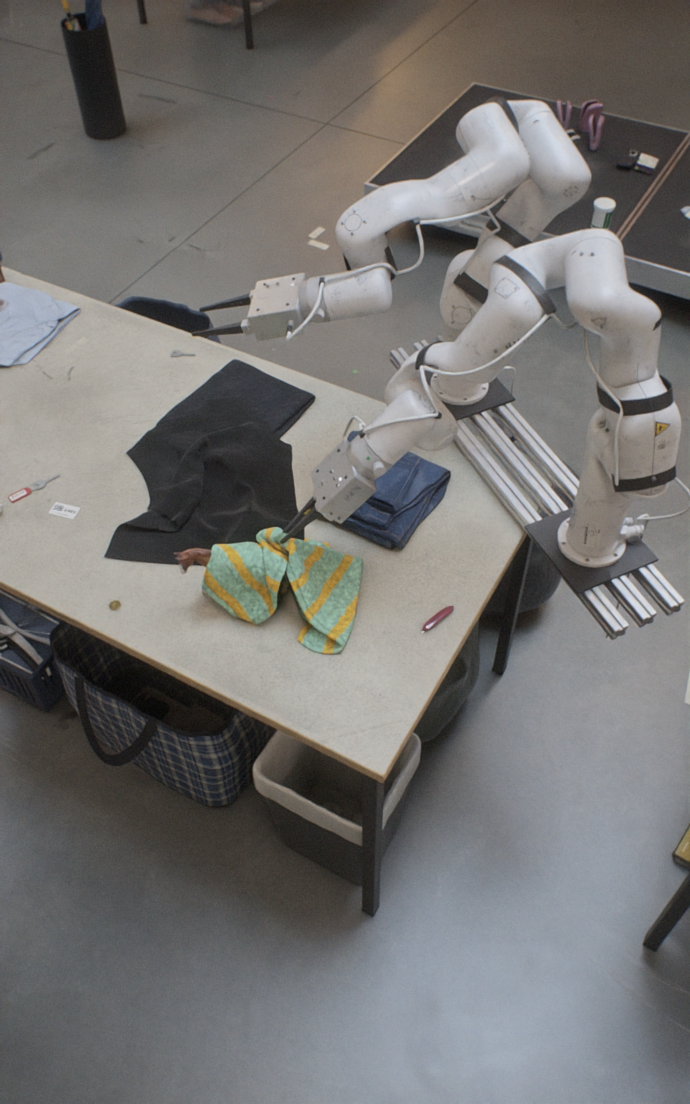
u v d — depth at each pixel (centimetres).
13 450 200.8
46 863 219.3
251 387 209.9
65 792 230.6
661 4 525.4
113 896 213.9
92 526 186.3
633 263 330.9
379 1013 196.8
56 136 445.5
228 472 191.6
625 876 213.8
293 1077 189.6
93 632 171.3
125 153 433.3
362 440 150.2
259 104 461.0
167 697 245.2
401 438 147.6
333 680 162.0
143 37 515.3
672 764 231.1
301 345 339.8
